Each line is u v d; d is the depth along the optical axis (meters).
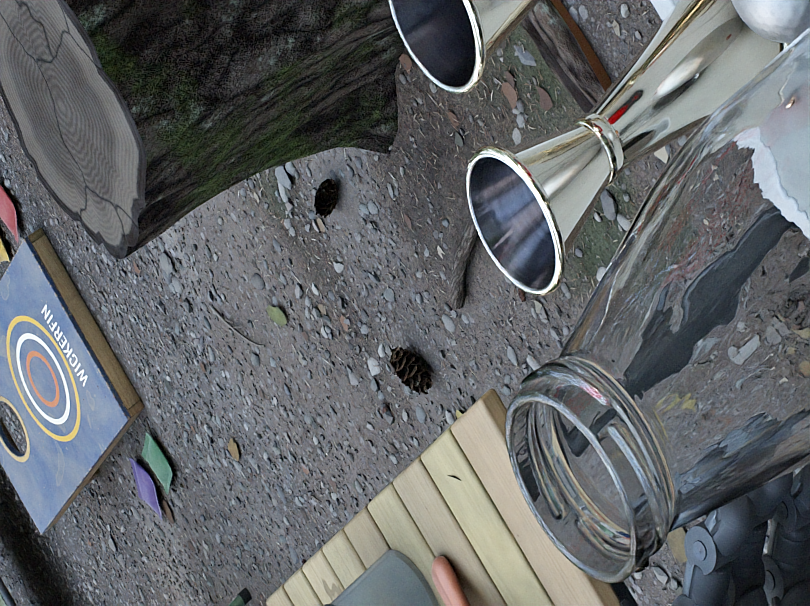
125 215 2.264
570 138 0.613
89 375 3.901
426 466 1.227
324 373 3.099
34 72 2.281
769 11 0.589
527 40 2.211
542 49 2.162
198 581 4.146
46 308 3.922
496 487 1.160
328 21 2.223
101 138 2.211
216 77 2.166
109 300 3.794
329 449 3.232
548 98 2.230
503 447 1.129
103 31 2.115
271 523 3.607
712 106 0.641
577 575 1.127
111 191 2.264
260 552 3.728
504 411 1.131
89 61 2.135
